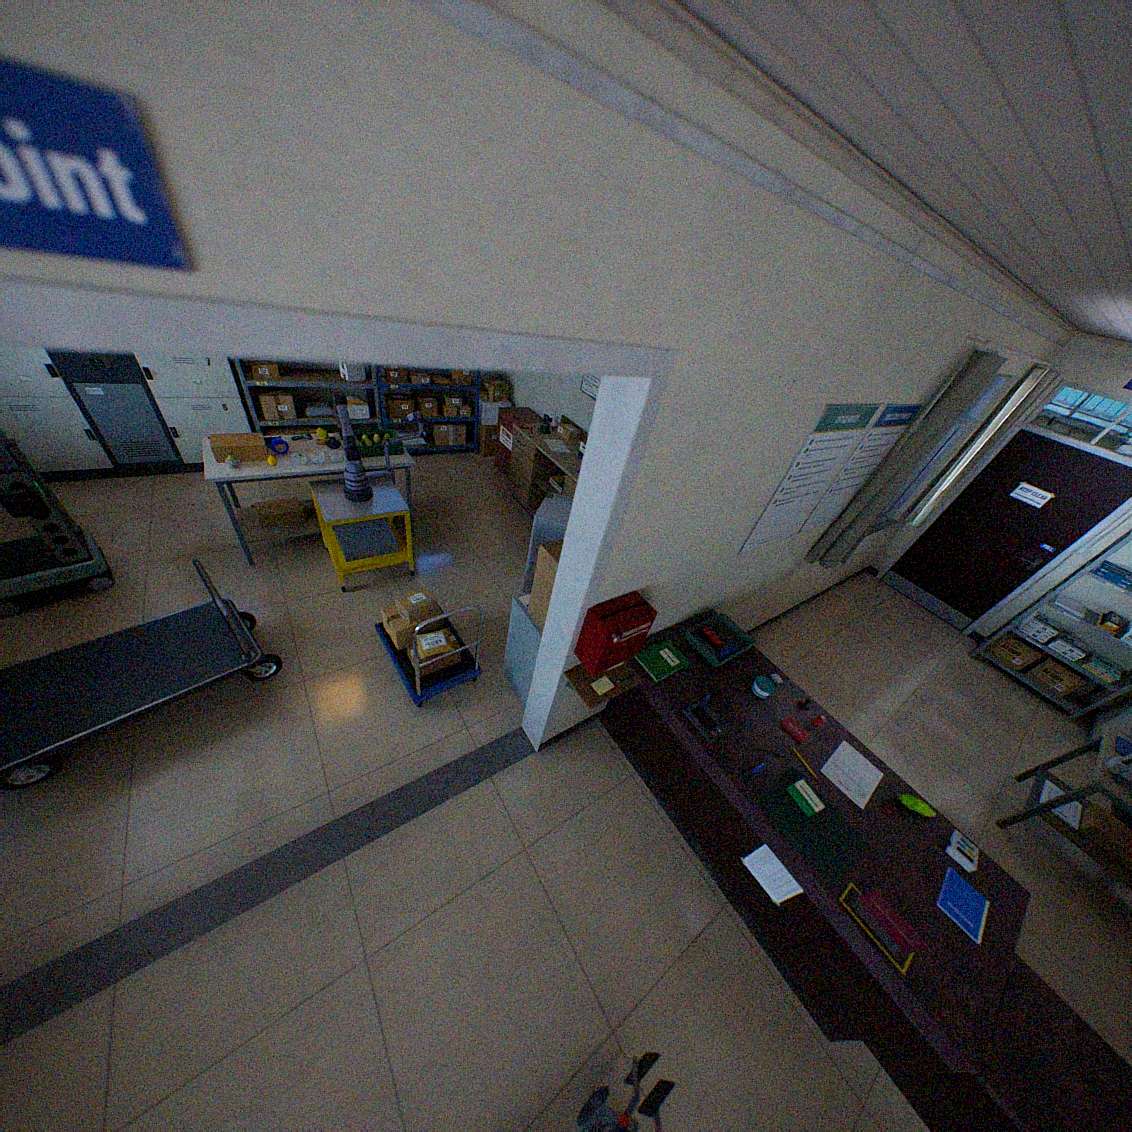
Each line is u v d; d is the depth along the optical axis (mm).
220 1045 1497
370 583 3384
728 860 2110
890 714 3482
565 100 650
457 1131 1462
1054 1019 1381
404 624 2681
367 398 4793
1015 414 3565
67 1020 1469
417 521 4166
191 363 3489
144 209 490
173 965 1617
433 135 593
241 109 489
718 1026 1808
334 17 484
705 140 794
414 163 600
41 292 488
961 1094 1506
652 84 701
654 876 2198
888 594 5034
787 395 1577
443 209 652
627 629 1753
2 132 414
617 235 830
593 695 1961
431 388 4735
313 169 550
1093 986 2235
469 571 3752
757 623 3798
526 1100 1546
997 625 4449
